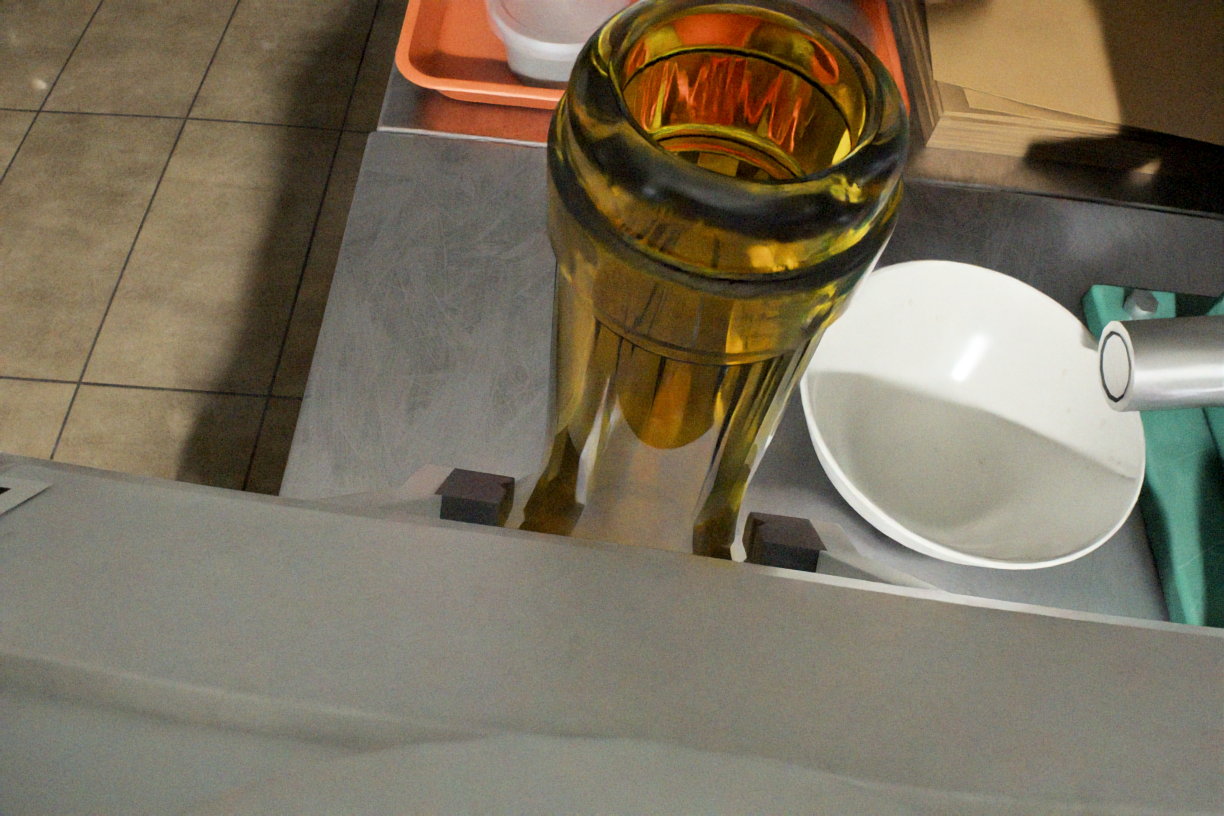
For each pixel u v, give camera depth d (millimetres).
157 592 64
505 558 79
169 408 1317
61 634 56
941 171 500
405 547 78
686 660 66
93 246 1451
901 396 393
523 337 398
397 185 435
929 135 505
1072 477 354
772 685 64
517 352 393
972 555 302
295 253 1489
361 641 61
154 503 79
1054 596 362
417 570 74
